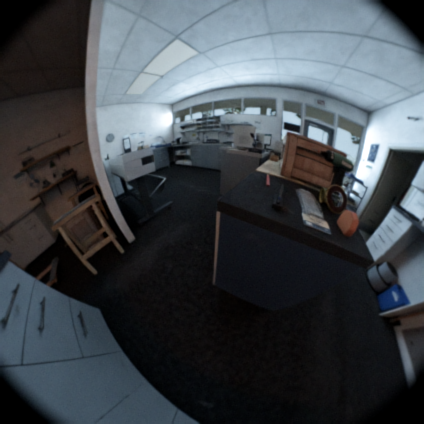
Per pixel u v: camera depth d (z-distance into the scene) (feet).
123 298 1.888
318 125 4.560
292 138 1.340
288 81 3.146
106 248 3.258
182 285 2.627
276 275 1.034
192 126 11.709
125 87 3.437
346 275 0.419
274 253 0.916
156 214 5.355
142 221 4.432
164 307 2.001
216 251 1.475
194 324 1.696
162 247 3.722
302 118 5.138
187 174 10.734
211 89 7.274
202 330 1.564
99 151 1.812
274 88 4.726
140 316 1.603
